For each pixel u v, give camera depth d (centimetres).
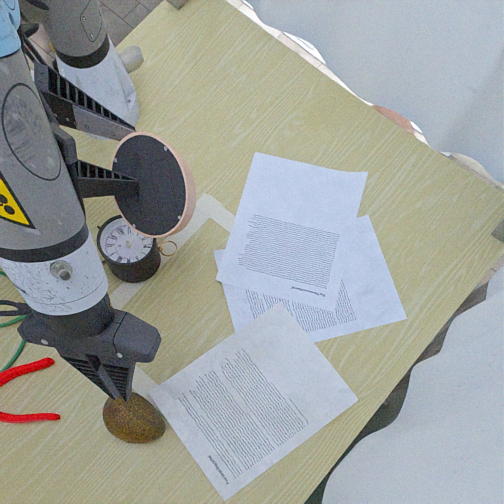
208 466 44.3
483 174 150.9
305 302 48.3
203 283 49.0
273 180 52.0
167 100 54.6
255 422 45.1
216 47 56.2
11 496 43.8
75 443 45.0
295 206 51.2
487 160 51.2
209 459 44.5
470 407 31.2
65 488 43.9
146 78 55.3
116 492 43.8
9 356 47.2
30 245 16.2
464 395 33.5
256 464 44.3
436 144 52.1
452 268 49.3
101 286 21.2
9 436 45.2
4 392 46.2
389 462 32.0
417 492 24.6
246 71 55.4
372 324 47.8
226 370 46.4
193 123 53.9
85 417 45.6
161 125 53.8
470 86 45.0
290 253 49.7
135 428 38.9
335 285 48.8
